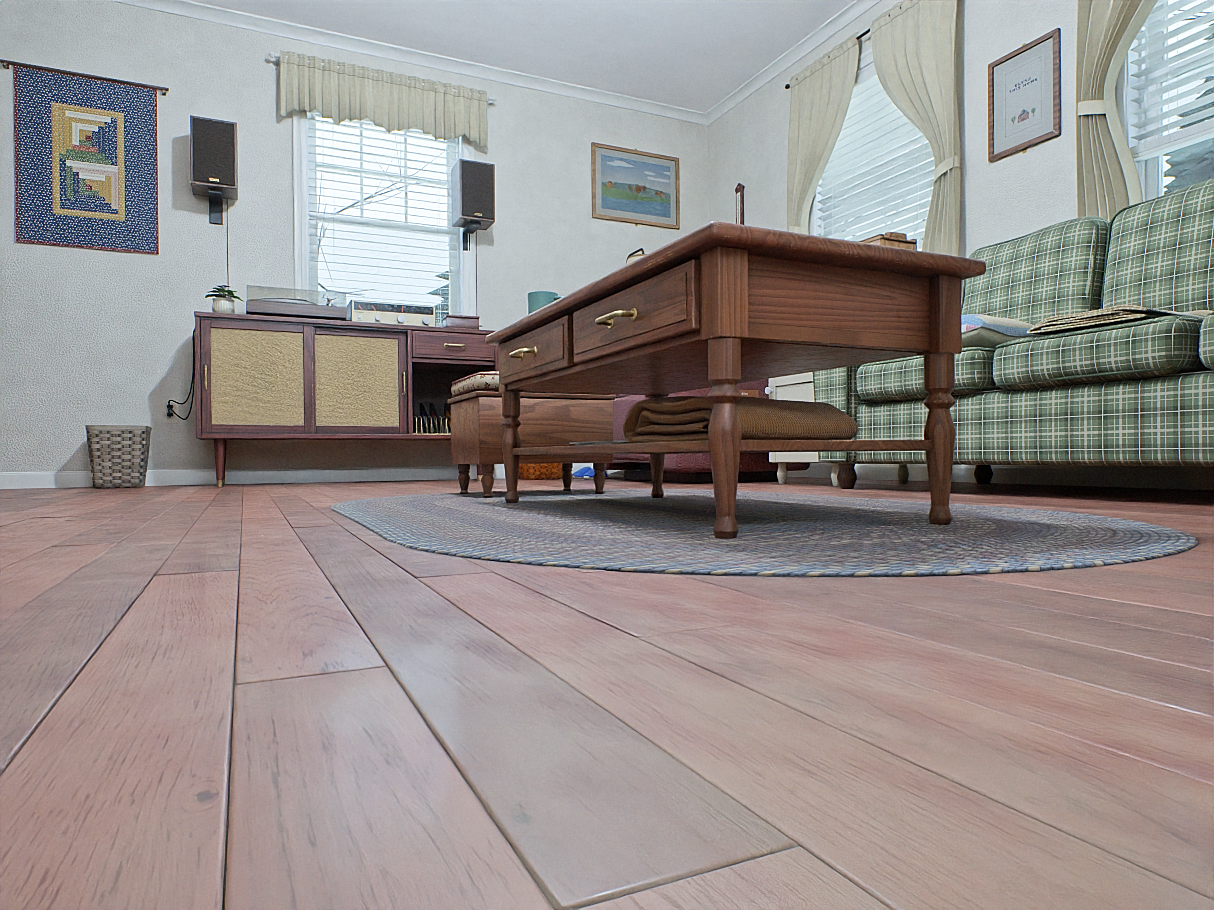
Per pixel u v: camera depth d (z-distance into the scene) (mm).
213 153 3605
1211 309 2073
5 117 3447
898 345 1263
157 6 3689
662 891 219
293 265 3962
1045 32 2923
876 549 966
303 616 605
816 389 2774
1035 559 864
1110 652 477
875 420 2564
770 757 316
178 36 3739
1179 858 234
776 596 675
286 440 3949
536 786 290
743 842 246
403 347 3779
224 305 3500
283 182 3942
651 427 1477
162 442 3711
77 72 3544
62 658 483
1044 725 351
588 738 338
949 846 243
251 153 3878
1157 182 2646
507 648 499
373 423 3723
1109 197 2643
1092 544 999
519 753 322
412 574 819
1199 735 337
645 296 1251
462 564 890
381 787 290
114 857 241
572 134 4632
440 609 629
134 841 251
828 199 4036
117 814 271
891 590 699
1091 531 1163
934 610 609
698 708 378
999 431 2141
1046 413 2016
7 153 3450
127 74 3648
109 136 3606
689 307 1134
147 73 3683
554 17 3882
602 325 1402
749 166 4634
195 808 275
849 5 3789
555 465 4141
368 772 304
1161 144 2554
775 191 4411
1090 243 2424
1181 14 2504
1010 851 240
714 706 381
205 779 300
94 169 3581
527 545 1042
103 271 3607
